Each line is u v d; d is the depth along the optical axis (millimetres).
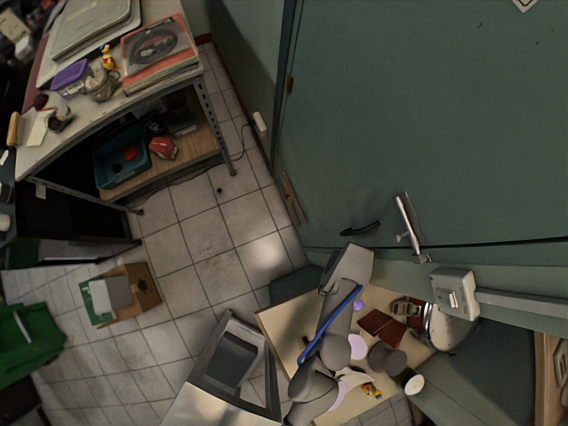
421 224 281
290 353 534
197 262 1316
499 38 83
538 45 61
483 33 92
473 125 147
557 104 67
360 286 396
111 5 432
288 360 530
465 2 88
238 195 1405
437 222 247
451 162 193
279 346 536
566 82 56
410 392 421
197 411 452
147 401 1092
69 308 1146
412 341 562
